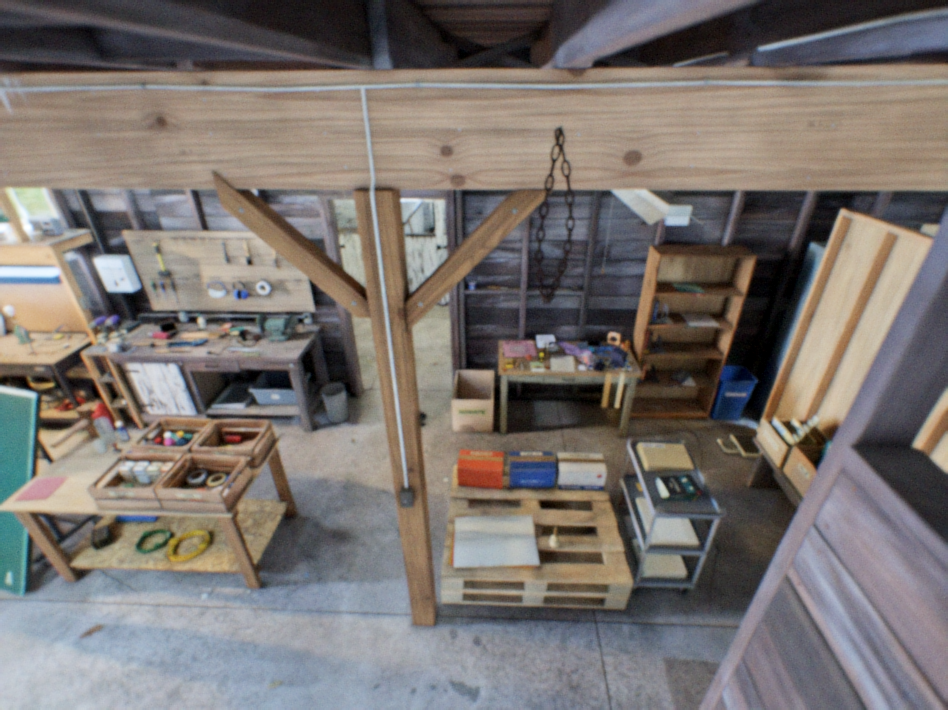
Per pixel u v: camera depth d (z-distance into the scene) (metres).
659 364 4.767
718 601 3.068
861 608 0.764
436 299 1.815
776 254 4.253
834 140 1.488
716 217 4.107
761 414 4.790
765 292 4.441
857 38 1.000
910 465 0.742
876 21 0.939
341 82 1.463
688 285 4.234
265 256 4.348
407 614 3.004
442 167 1.579
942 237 0.632
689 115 1.469
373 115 1.507
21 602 3.088
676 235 4.203
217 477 2.990
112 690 2.629
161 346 4.333
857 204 4.003
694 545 2.864
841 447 0.811
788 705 0.948
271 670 2.715
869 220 3.248
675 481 2.817
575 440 4.495
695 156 1.529
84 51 1.092
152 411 4.558
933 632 0.639
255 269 4.418
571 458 3.547
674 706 2.546
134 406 4.562
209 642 2.856
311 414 4.583
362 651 2.805
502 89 1.455
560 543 3.129
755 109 1.453
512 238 4.280
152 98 1.509
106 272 4.395
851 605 0.785
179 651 2.811
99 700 2.586
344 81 1.461
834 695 0.818
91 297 4.771
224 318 4.832
